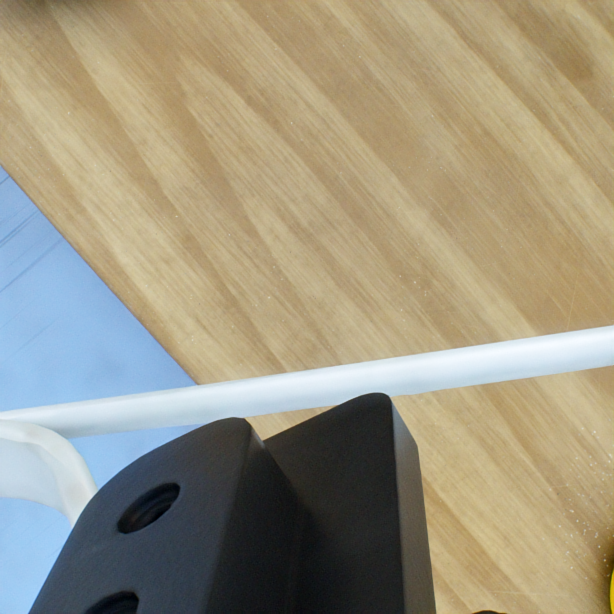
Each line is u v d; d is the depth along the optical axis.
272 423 0.400
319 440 0.067
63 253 0.543
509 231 0.410
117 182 0.382
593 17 0.409
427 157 0.402
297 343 0.399
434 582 0.417
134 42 0.379
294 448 0.068
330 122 0.394
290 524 0.055
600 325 0.420
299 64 0.390
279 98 0.390
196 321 0.392
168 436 0.561
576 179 0.413
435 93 0.400
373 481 0.056
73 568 0.052
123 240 0.385
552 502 0.423
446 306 0.408
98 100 0.378
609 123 0.414
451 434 0.413
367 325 0.403
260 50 0.387
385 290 0.403
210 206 0.389
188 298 0.391
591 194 0.415
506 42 0.403
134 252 0.386
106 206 0.382
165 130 0.384
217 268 0.392
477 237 0.408
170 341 0.391
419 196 0.403
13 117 0.373
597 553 0.429
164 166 0.385
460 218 0.406
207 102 0.386
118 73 0.379
